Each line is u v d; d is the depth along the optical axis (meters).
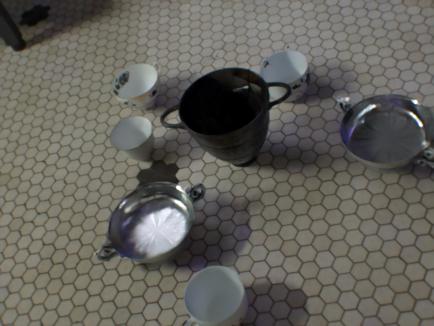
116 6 1.514
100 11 1.519
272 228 1.003
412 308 0.863
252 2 1.384
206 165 1.123
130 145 1.174
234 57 1.285
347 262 0.932
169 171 1.137
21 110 1.359
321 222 0.986
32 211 1.164
